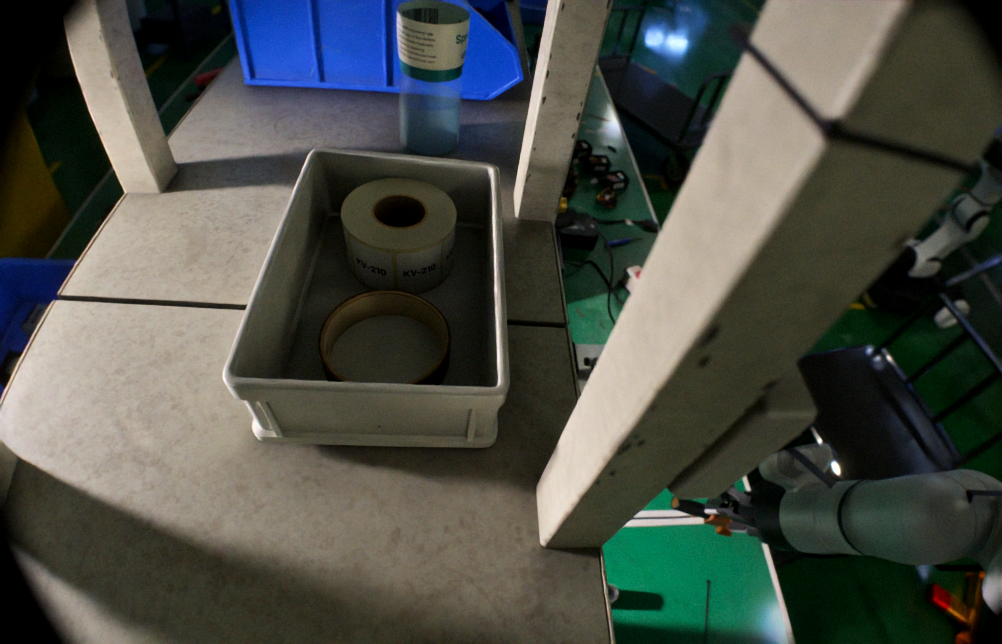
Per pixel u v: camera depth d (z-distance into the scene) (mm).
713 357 129
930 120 75
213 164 446
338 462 290
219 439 285
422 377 299
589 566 275
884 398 1772
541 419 330
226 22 3397
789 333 122
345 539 263
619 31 3169
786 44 87
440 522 278
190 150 455
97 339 310
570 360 367
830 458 501
